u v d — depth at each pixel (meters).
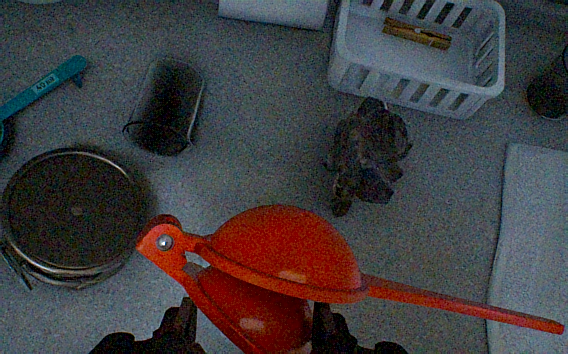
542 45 0.635
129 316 0.455
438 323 0.500
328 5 0.555
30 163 0.427
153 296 0.464
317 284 0.261
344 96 0.564
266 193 0.513
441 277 0.516
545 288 0.526
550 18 0.624
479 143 0.574
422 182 0.546
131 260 0.471
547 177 0.569
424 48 0.600
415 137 0.563
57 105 0.507
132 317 0.455
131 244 0.433
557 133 0.596
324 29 0.589
